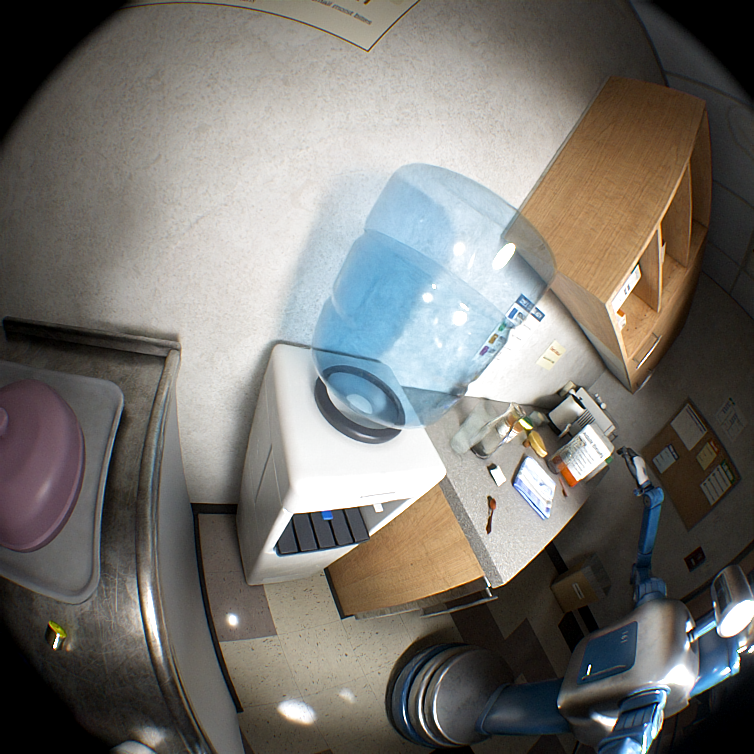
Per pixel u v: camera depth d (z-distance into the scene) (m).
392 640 0.896
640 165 0.255
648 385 1.423
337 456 0.390
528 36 0.170
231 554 0.880
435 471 0.480
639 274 0.510
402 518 0.727
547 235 0.464
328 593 0.972
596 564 1.434
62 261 0.189
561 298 0.756
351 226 0.446
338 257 0.482
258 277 0.443
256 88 0.200
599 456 0.846
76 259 0.212
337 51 0.190
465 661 0.701
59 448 0.128
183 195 0.275
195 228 0.325
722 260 0.652
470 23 0.160
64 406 0.160
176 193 0.266
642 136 0.223
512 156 0.417
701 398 1.027
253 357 0.560
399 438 0.495
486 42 0.197
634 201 0.291
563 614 1.341
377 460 0.426
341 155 0.341
